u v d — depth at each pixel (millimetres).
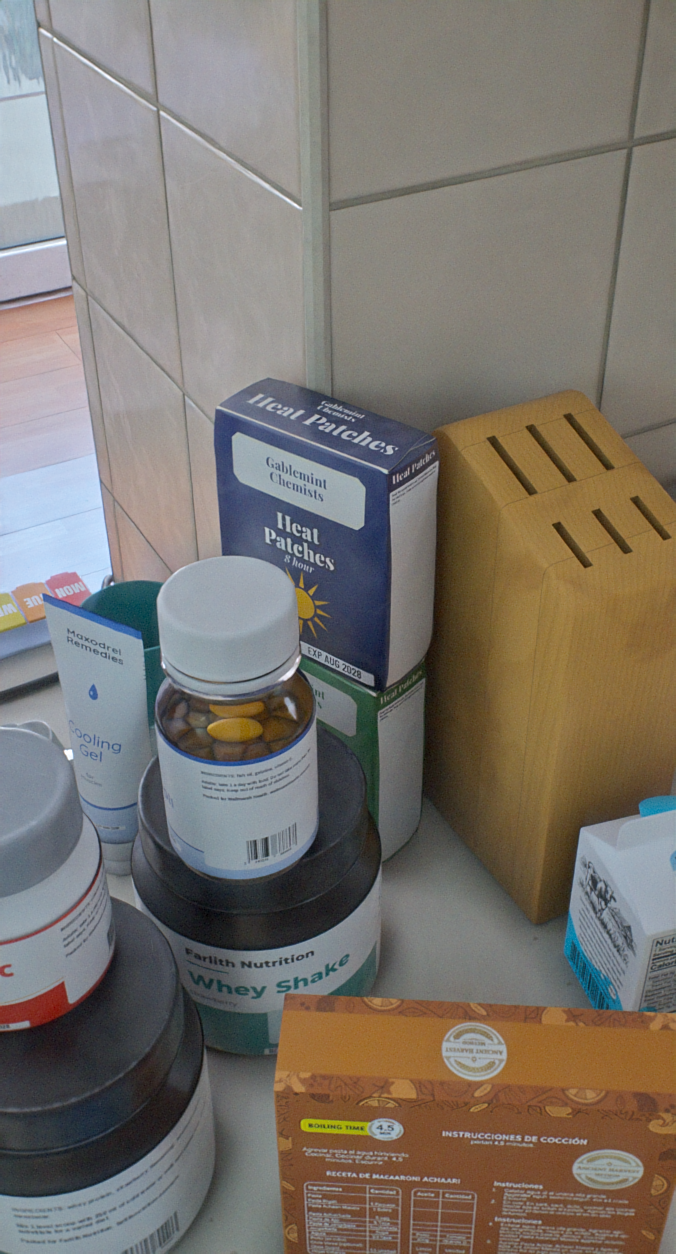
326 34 494
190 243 656
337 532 552
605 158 586
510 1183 442
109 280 791
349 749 566
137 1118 461
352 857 540
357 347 576
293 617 454
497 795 620
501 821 625
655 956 533
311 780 495
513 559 543
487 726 608
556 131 566
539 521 538
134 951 482
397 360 590
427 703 659
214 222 621
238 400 568
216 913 530
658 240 627
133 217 719
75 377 3040
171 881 530
